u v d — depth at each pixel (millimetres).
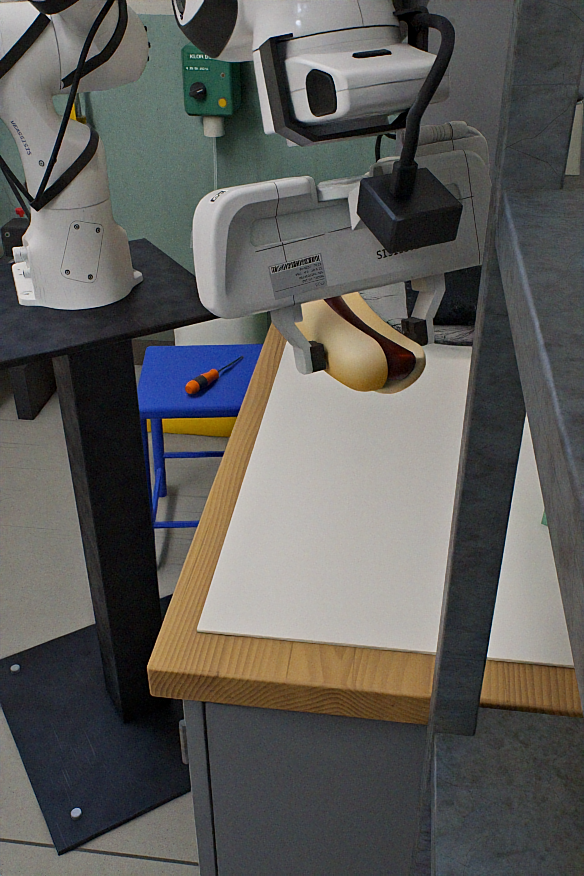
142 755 1643
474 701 586
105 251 1236
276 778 767
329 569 777
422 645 699
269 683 676
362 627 716
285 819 796
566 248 338
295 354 564
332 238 529
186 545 2187
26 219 2509
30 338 1163
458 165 548
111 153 2636
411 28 522
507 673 679
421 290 576
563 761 587
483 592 536
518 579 766
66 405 1381
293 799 779
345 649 700
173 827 1531
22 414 2693
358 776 751
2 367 1110
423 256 554
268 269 519
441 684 582
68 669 1824
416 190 467
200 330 2487
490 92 1803
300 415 1004
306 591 753
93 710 1733
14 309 1243
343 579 766
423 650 695
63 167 1152
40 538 2211
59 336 1169
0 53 1057
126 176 2668
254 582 763
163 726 1700
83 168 1164
